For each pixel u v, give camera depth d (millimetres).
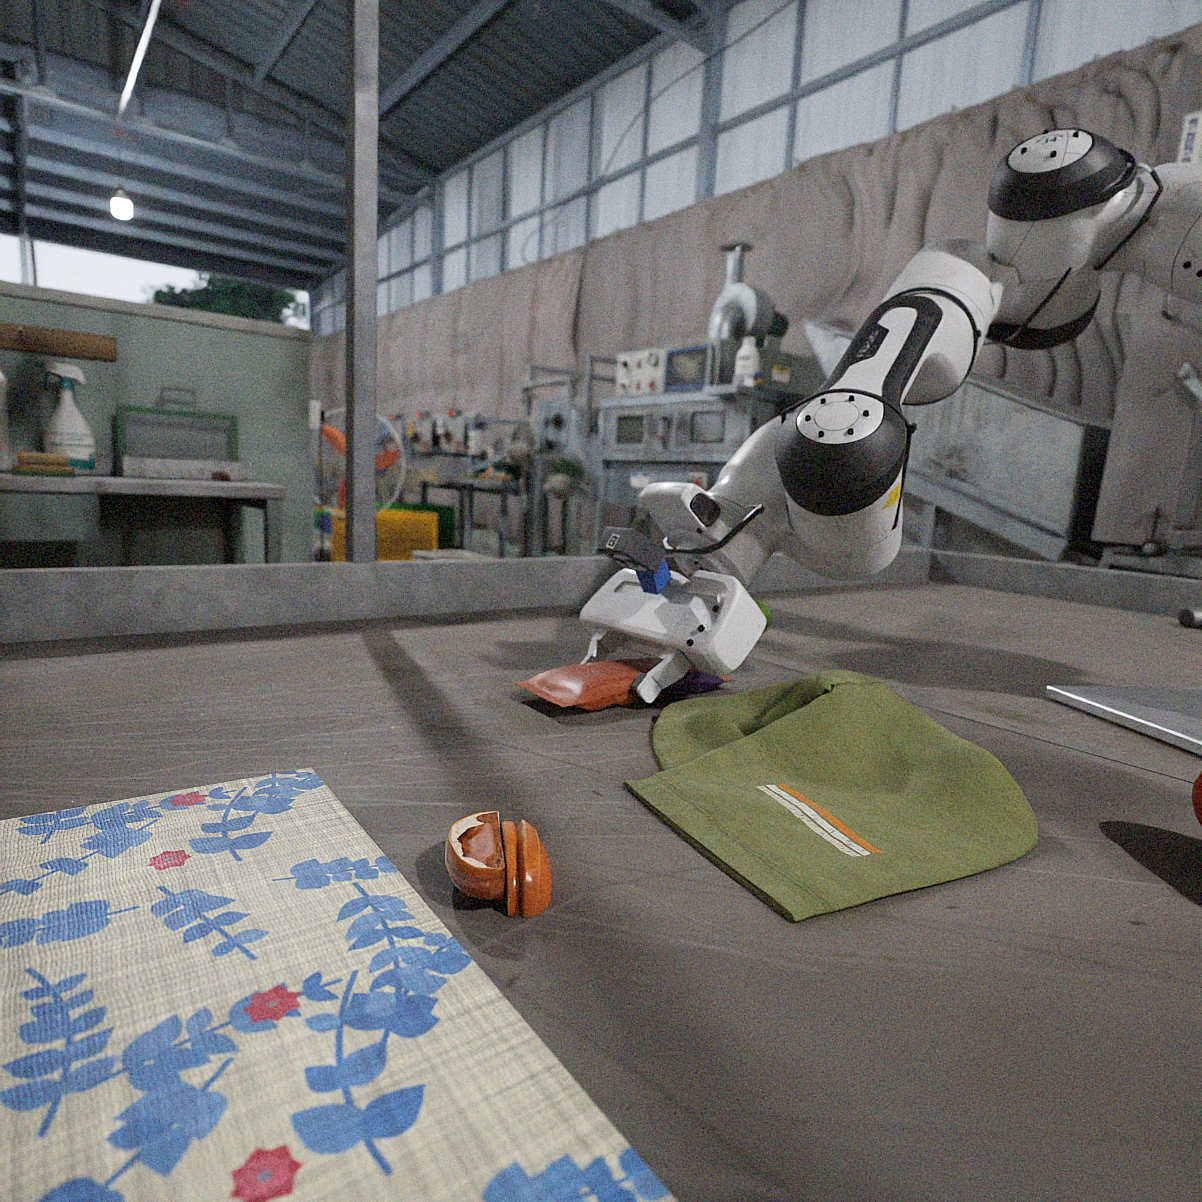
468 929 317
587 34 6023
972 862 390
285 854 364
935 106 4187
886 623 1135
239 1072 233
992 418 2419
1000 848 407
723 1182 208
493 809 431
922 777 468
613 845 397
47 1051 237
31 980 268
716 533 664
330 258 11292
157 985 269
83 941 291
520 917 327
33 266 10389
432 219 8814
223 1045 243
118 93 7004
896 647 958
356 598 940
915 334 652
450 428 5322
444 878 355
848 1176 212
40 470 1624
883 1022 274
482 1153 209
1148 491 2047
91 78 6834
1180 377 1951
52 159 8527
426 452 5927
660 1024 267
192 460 1996
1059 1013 285
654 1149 217
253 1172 200
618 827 417
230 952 289
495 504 7906
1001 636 1079
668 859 385
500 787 462
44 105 7213
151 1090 224
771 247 4878
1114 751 593
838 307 4501
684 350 3486
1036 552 2298
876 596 1433
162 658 714
